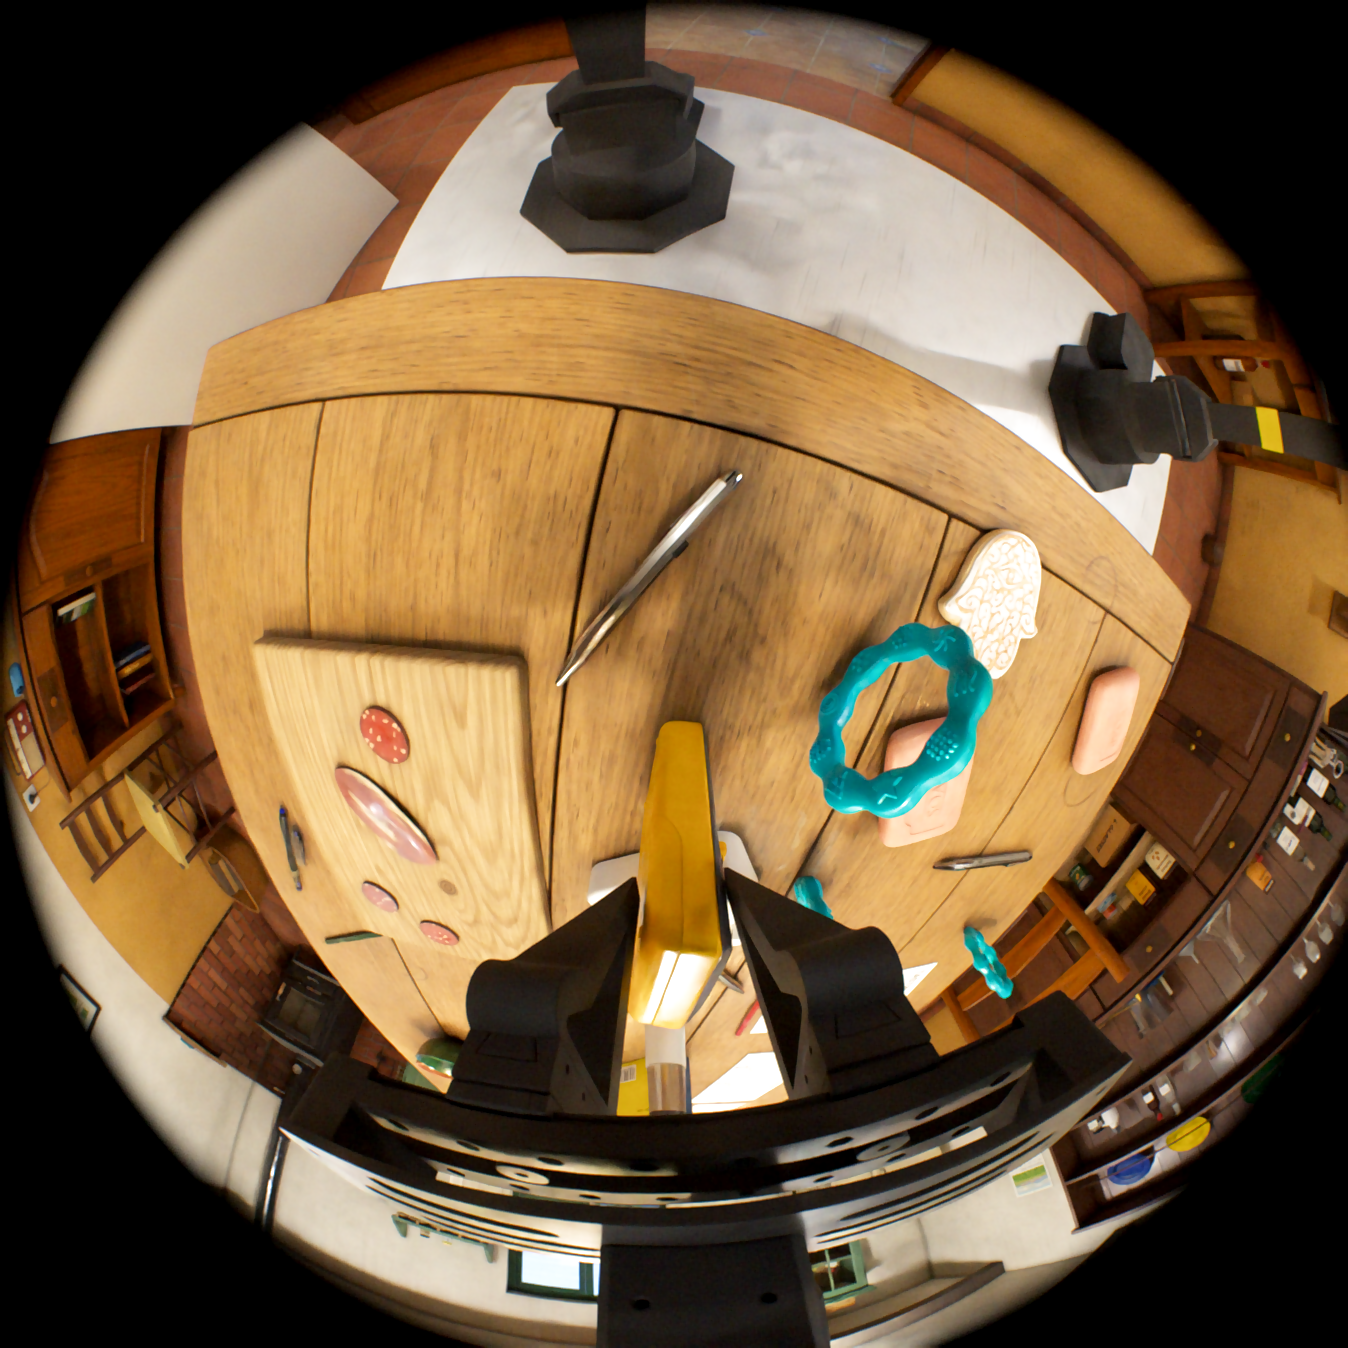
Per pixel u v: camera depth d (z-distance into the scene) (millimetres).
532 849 249
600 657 215
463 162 148
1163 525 886
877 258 250
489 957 304
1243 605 764
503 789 225
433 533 181
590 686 222
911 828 247
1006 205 423
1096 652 234
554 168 150
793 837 278
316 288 426
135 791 596
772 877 294
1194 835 757
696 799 165
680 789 169
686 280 266
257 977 1330
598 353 152
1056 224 407
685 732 212
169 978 578
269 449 140
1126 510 363
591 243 233
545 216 210
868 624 217
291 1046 1060
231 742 219
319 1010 1525
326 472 156
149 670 728
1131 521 369
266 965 1456
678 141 137
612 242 235
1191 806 804
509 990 62
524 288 131
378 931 293
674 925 109
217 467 132
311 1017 1444
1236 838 558
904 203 207
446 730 207
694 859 134
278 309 370
